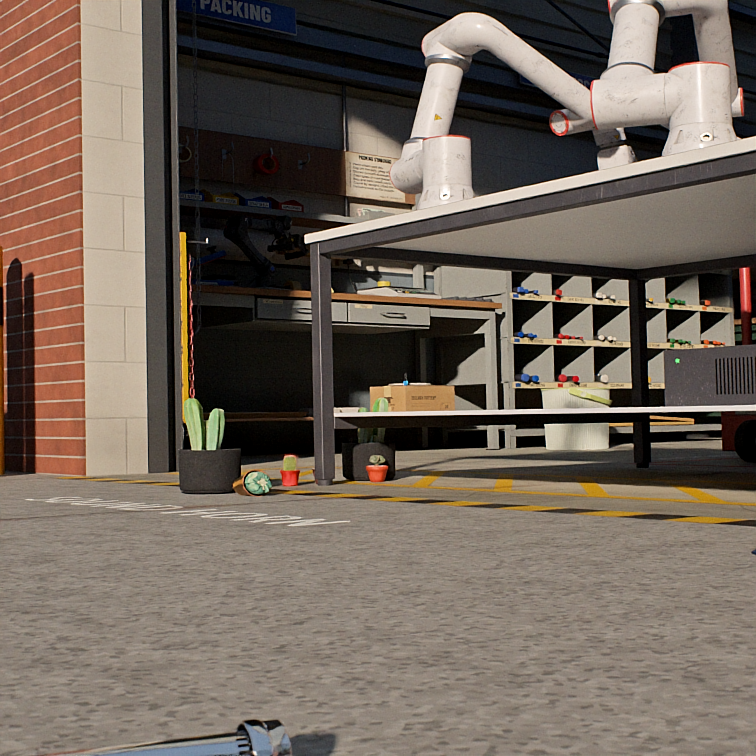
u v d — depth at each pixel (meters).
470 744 0.692
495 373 6.302
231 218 5.437
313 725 0.739
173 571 1.494
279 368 6.206
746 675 0.860
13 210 4.485
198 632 1.066
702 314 7.758
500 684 0.844
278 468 4.411
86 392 4.050
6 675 0.898
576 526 2.003
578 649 0.964
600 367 7.171
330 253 3.297
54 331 4.206
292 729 0.731
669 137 2.409
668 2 2.648
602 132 3.311
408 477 3.650
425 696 0.811
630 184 2.458
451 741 0.699
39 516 2.380
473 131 7.109
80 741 0.711
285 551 1.696
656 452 5.527
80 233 4.065
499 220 2.777
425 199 2.984
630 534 1.859
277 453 6.174
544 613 1.139
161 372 4.227
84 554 1.697
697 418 8.239
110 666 0.925
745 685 0.829
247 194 6.141
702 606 1.166
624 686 0.832
